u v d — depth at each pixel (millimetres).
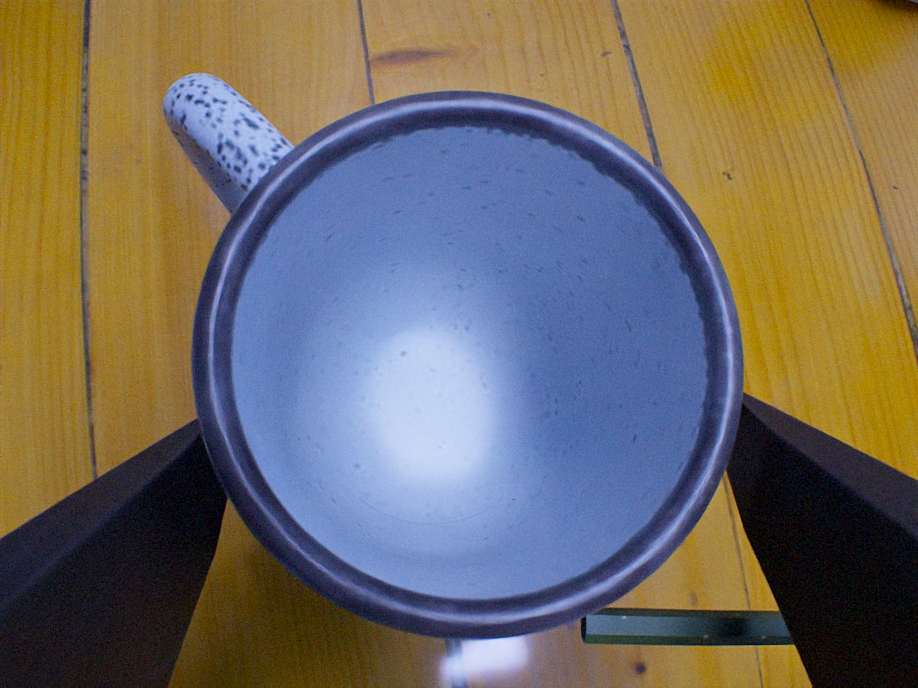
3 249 175
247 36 198
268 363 118
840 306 209
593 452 141
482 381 178
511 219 126
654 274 102
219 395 75
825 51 230
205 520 86
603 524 101
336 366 169
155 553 75
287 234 94
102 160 184
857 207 218
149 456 80
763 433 82
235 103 101
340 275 145
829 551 70
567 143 90
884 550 61
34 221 178
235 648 164
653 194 89
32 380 170
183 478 81
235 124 100
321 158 83
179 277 181
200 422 76
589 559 87
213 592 166
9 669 51
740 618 99
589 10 218
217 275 78
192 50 195
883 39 237
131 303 178
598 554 87
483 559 130
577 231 115
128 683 69
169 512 78
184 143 118
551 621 75
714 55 222
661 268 98
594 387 149
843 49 232
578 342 154
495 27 211
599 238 111
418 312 175
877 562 62
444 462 172
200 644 163
